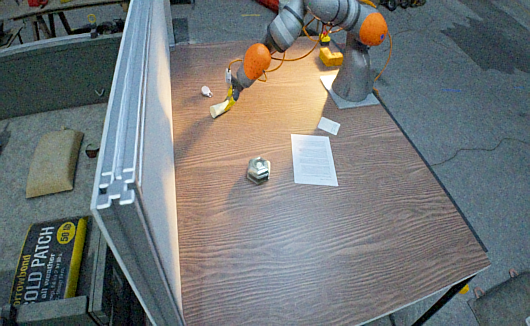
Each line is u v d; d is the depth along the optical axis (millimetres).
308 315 932
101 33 3372
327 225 1158
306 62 1978
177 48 1962
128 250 335
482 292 1972
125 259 344
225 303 936
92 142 1745
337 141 1485
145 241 333
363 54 1601
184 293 944
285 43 1326
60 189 1470
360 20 1385
